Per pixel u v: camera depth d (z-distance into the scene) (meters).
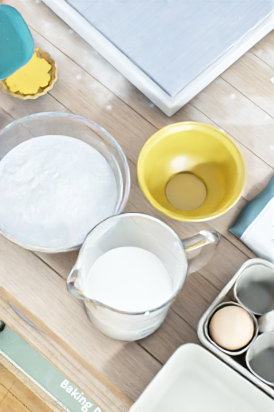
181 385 0.978
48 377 1.705
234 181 1.022
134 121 1.091
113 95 1.101
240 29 1.095
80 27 1.102
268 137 1.093
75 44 1.123
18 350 1.720
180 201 1.054
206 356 0.965
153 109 1.098
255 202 1.051
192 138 1.040
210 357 0.962
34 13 1.135
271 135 1.094
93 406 1.691
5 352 1.717
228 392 0.977
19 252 1.026
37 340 1.400
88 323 1.002
